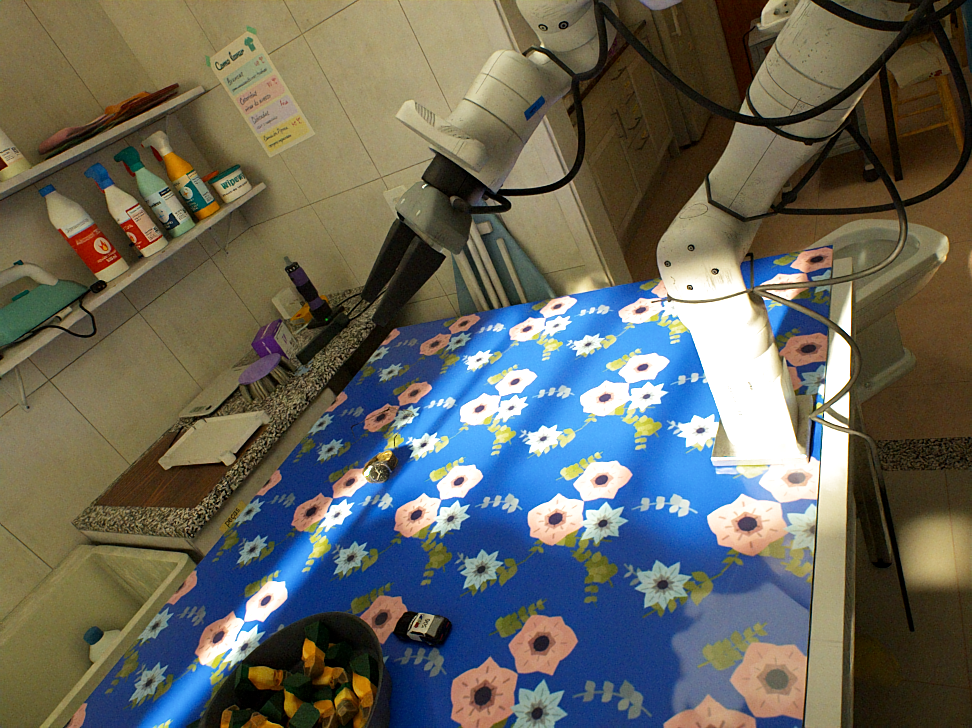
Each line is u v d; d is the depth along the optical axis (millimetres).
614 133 3461
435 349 1585
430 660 840
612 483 952
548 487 1006
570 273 1784
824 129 594
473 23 1463
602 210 1741
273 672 901
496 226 1737
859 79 495
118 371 1772
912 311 2232
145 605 1270
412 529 1071
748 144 652
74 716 1068
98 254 1644
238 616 1089
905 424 1874
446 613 893
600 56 532
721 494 847
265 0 1630
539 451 1087
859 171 3169
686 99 4254
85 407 1694
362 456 1330
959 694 1298
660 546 824
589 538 887
